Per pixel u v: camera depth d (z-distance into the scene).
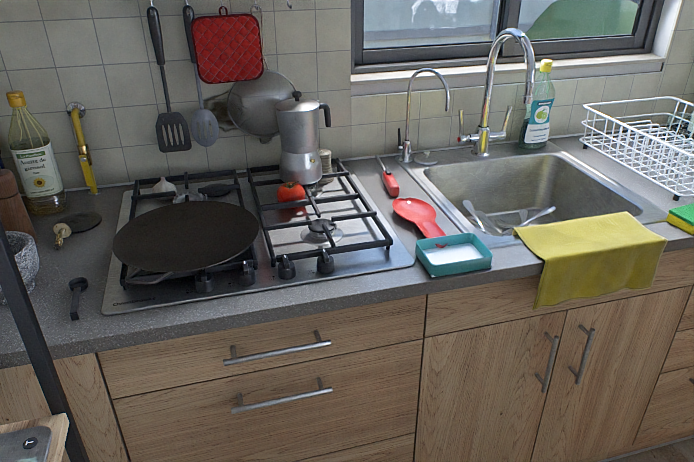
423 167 1.485
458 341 1.184
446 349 1.186
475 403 1.305
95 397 0.991
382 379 1.176
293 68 1.371
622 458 1.746
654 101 1.733
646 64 1.666
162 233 1.084
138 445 1.076
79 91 1.262
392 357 1.152
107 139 1.330
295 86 1.394
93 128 1.309
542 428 1.434
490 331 1.197
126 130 1.332
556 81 1.599
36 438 0.727
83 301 0.970
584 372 1.365
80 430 1.018
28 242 0.964
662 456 1.752
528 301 1.184
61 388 0.787
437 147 1.596
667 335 1.386
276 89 1.299
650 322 1.340
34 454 0.708
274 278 1.022
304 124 1.216
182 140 1.382
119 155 1.357
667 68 1.685
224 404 1.086
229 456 1.161
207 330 0.939
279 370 1.082
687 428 1.646
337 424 1.206
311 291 0.997
